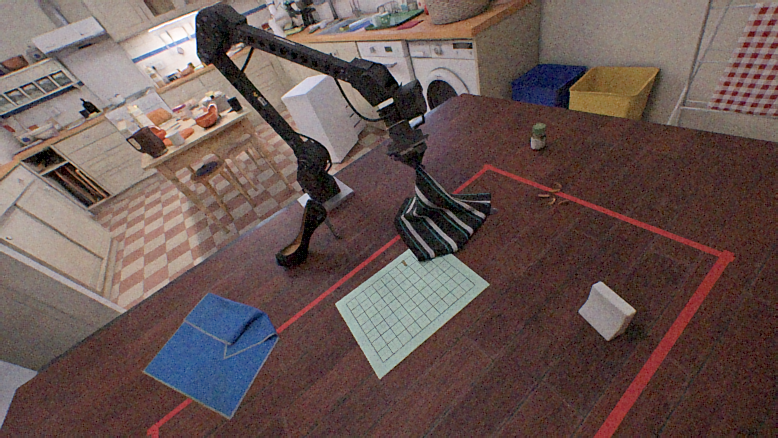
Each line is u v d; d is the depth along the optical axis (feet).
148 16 11.029
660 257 1.846
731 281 1.637
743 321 1.494
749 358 1.387
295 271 2.722
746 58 2.945
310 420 1.762
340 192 3.348
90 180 11.462
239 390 2.030
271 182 9.445
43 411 2.405
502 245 2.260
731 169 2.148
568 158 2.738
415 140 2.342
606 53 5.191
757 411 1.259
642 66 4.910
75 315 4.388
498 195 2.659
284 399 1.899
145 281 7.527
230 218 8.380
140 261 8.313
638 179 2.330
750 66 2.954
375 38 6.759
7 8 9.707
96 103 11.879
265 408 1.892
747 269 1.656
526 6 5.304
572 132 2.996
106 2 10.286
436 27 5.449
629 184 2.321
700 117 4.732
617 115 4.717
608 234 2.065
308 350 2.101
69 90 11.290
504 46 5.400
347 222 3.016
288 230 3.217
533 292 1.925
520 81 5.969
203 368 2.246
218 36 2.159
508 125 3.435
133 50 11.878
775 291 1.544
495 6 5.295
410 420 1.613
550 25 5.610
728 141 2.338
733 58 3.011
